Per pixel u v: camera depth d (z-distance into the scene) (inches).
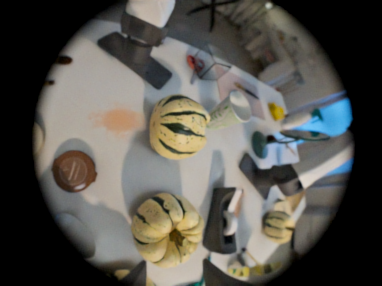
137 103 10.48
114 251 6.92
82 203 6.77
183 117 7.18
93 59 8.95
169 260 5.69
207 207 11.84
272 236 13.94
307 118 22.43
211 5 63.84
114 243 7.10
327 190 71.74
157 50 12.93
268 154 20.61
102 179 7.86
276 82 93.18
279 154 23.28
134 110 10.21
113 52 9.69
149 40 7.61
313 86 79.18
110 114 9.06
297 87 90.02
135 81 10.78
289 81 95.03
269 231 14.34
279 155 23.18
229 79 19.06
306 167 11.30
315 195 79.01
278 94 32.31
